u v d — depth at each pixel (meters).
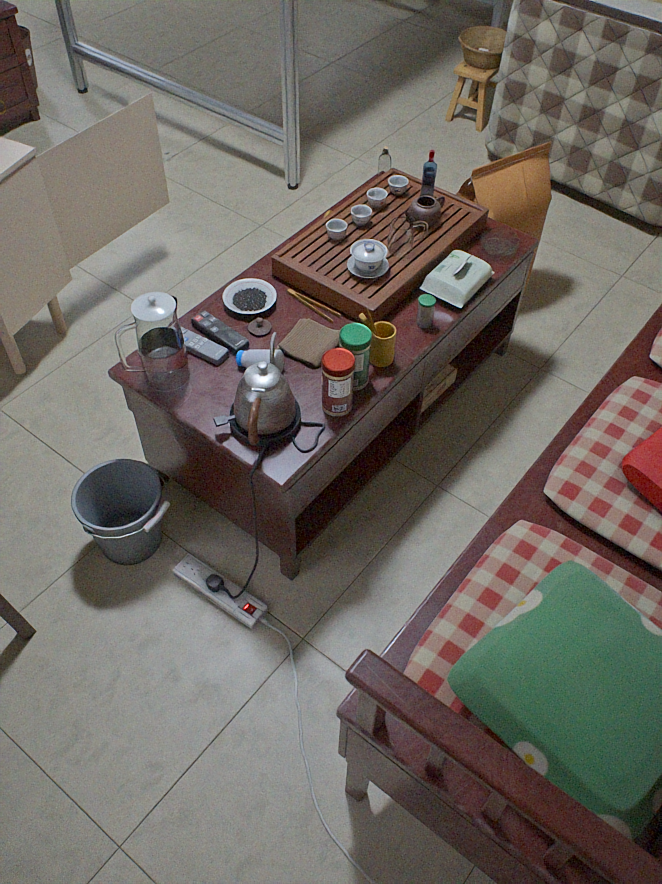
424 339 2.032
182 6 4.271
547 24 2.814
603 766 1.245
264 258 2.229
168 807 1.729
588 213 3.136
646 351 2.045
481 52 3.281
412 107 3.635
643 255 2.973
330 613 2.027
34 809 1.723
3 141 2.181
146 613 2.020
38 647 1.957
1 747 1.804
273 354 1.827
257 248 2.965
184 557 2.089
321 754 1.805
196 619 2.011
